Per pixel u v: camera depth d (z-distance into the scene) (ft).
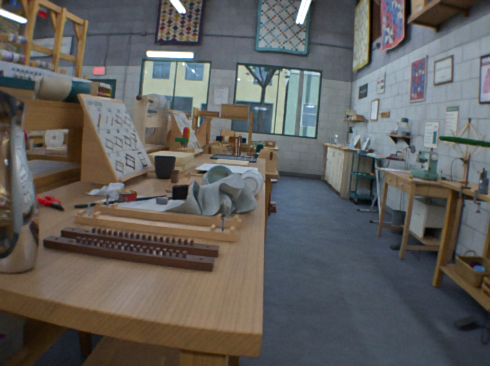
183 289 1.783
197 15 30.697
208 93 31.954
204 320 1.504
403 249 12.014
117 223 2.650
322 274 10.382
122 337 1.470
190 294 1.737
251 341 1.446
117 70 31.946
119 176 4.258
